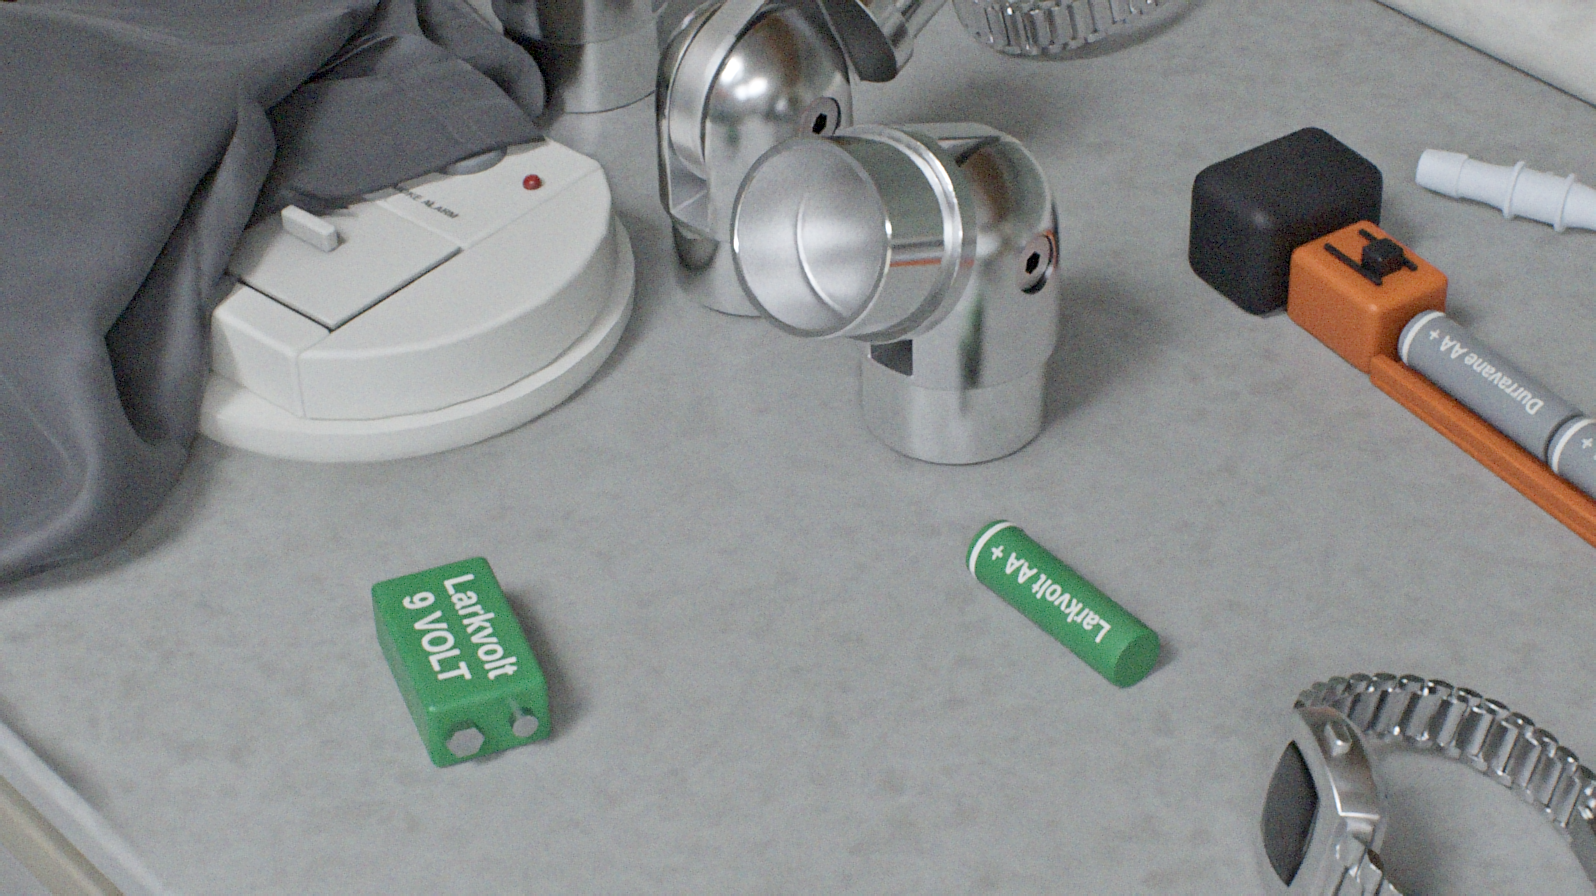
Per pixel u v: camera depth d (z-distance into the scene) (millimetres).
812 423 809
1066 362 826
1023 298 768
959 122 776
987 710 728
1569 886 682
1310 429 803
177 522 786
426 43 892
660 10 915
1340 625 747
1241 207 823
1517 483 780
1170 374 821
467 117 853
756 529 778
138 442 766
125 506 762
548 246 818
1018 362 778
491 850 698
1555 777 691
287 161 844
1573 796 687
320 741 725
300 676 742
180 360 790
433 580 739
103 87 832
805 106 810
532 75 909
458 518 784
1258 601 754
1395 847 692
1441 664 736
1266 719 723
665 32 954
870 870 691
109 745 726
